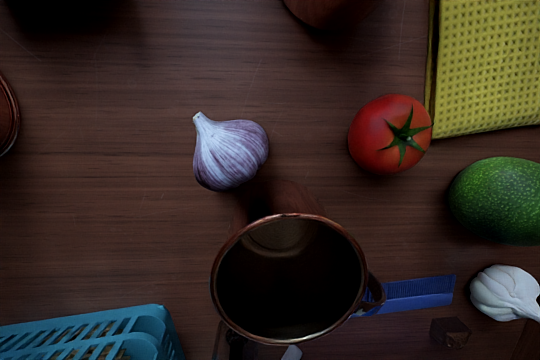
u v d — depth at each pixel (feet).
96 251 0.715
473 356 0.984
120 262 0.732
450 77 0.592
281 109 0.626
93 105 0.591
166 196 0.677
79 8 0.529
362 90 0.626
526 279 0.752
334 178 0.697
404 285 0.826
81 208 0.671
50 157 0.622
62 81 0.570
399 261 0.807
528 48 0.587
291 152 0.664
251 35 0.569
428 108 0.644
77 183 0.648
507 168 0.558
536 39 0.582
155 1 0.535
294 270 0.699
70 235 0.693
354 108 0.639
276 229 0.728
